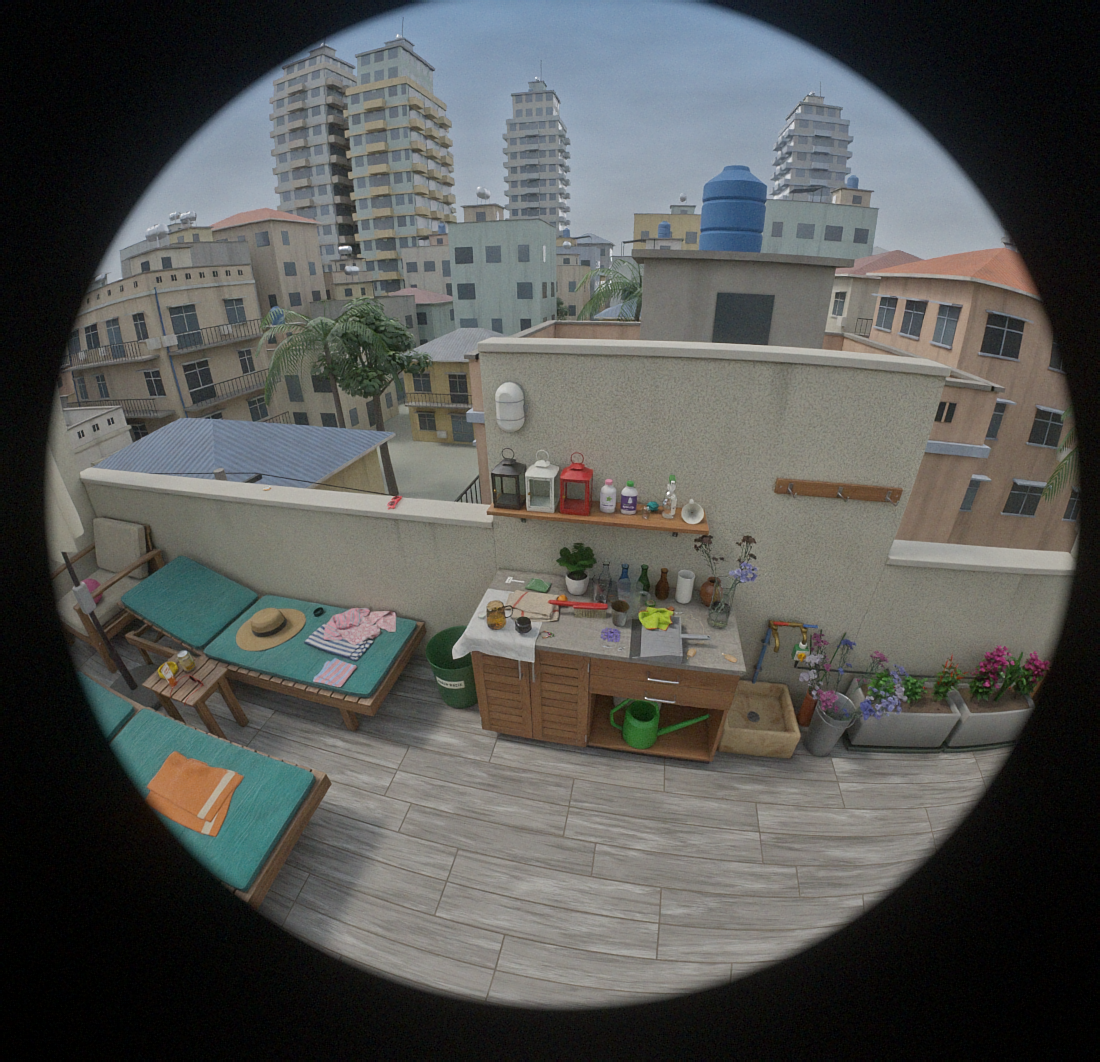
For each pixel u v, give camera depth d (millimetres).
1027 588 1918
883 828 1816
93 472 2990
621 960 1438
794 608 2223
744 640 2368
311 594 2866
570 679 2031
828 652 2304
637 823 1956
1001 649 2095
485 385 2014
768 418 1844
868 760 2162
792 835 1855
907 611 2108
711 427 1907
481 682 2152
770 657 2388
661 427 1948
